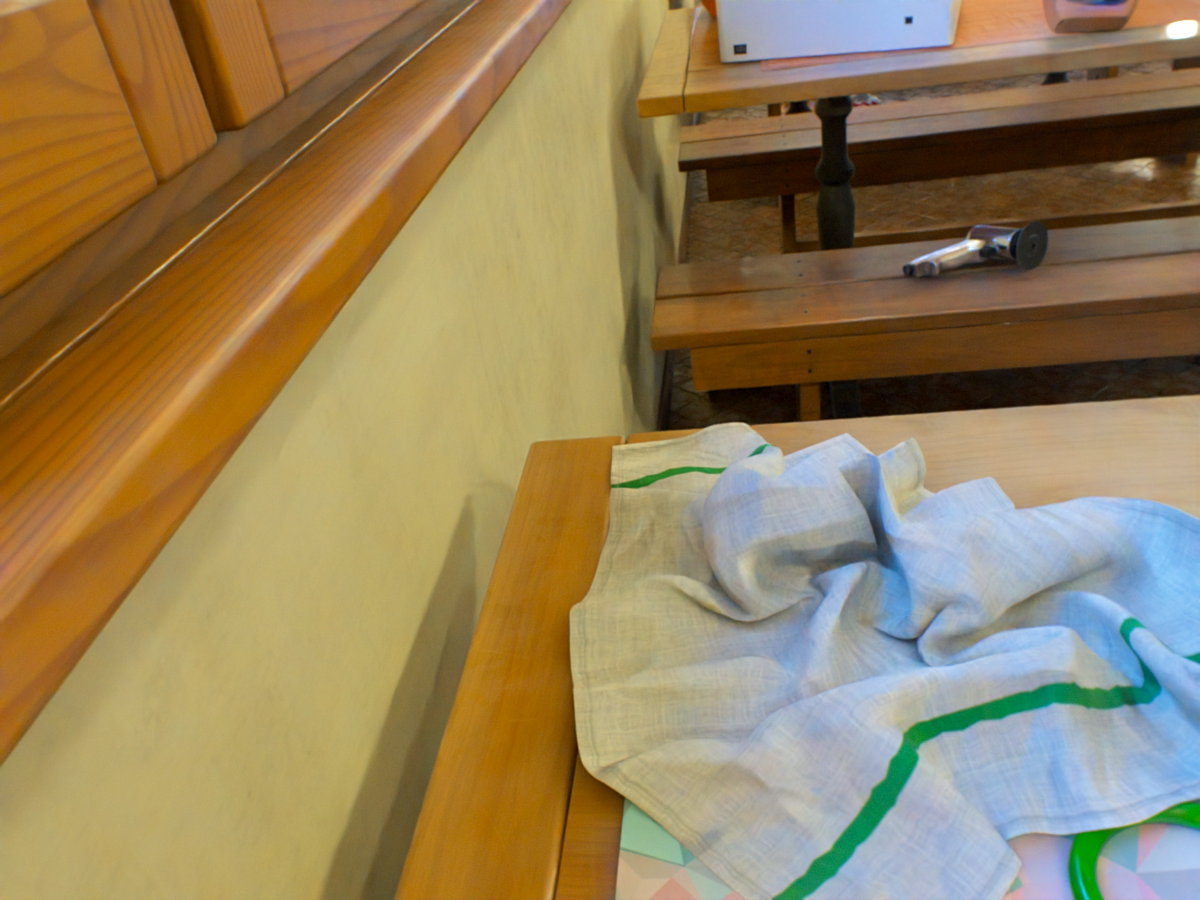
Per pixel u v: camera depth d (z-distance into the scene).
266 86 0.417
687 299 1.656
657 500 0.634
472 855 0.469
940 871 0.422
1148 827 0.430
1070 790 0.430
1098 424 0.689
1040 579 0.519
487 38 0.628
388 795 0.589
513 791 0.497
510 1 0.744
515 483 0.916
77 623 0.215
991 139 2.204
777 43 1.681
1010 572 0.517
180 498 0.255
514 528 0.680
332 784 0.519
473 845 0.474
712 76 1.666
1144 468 0.642
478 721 0.539
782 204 2.347
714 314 1.595
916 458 0.635
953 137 2.203
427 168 0.460
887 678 0.451
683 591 0.571
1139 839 0.426
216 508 0.427
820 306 1.568
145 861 0.367
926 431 0.710
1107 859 0.421
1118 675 0.480
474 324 0.819
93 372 0.279
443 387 0.732
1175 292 1.450
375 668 0.581
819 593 0.581
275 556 0.475
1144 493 0.621
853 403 2.066
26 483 0.231
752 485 0.568
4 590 0.199
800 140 2.289
